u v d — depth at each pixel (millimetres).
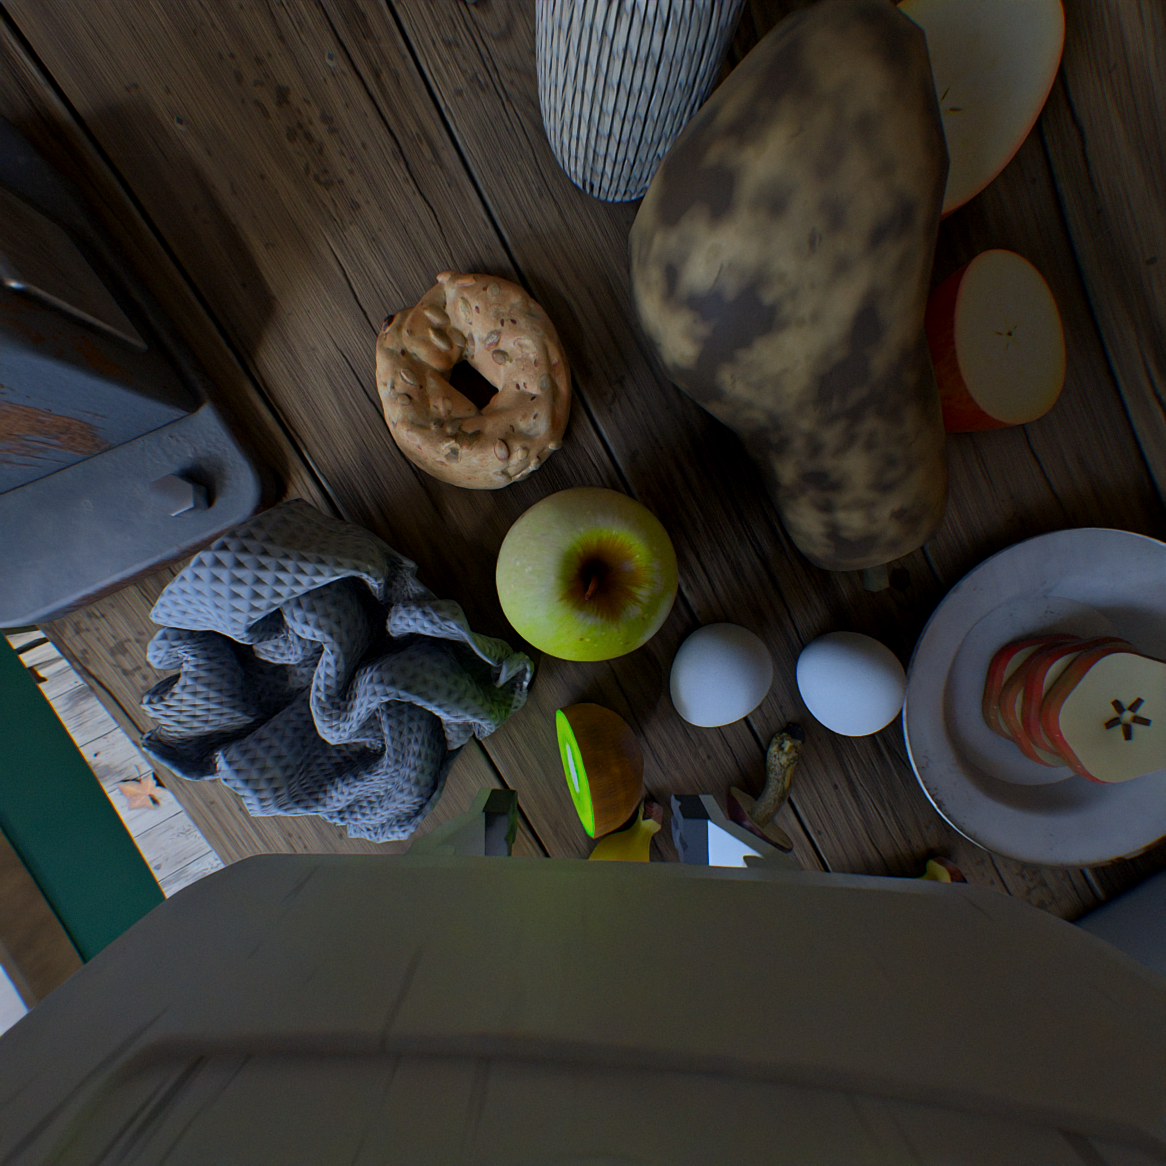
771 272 116
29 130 167
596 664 207
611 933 76
